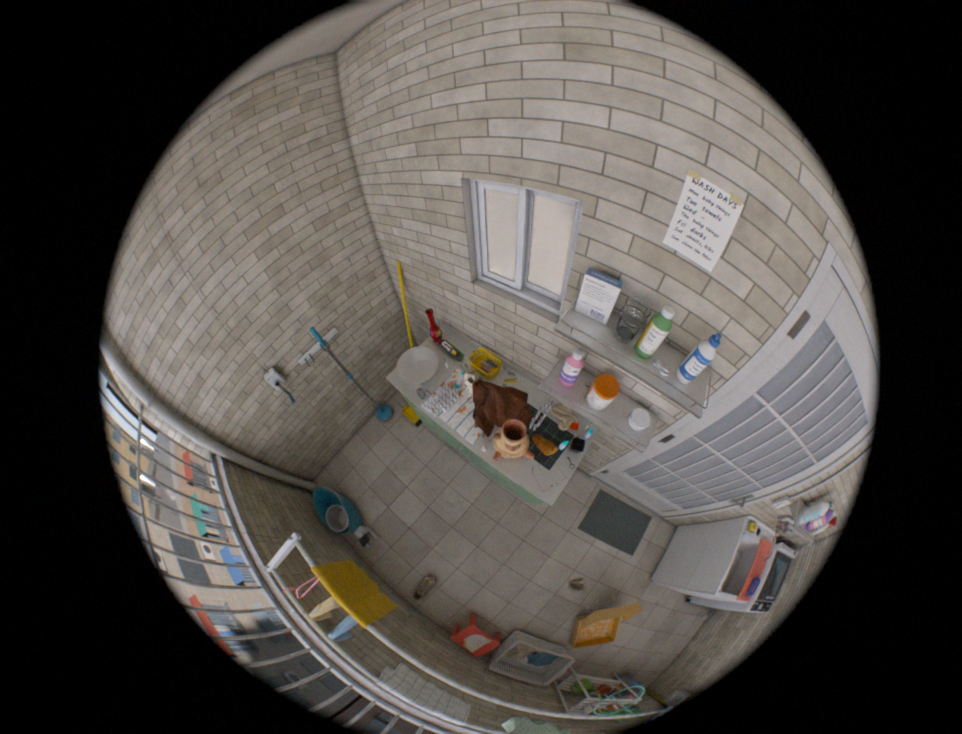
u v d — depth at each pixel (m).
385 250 1.356
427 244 1.066
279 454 1.340
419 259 1.201
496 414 1.205
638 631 0.861
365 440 2.019
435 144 0.602
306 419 1.489
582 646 0.854
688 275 0.456
